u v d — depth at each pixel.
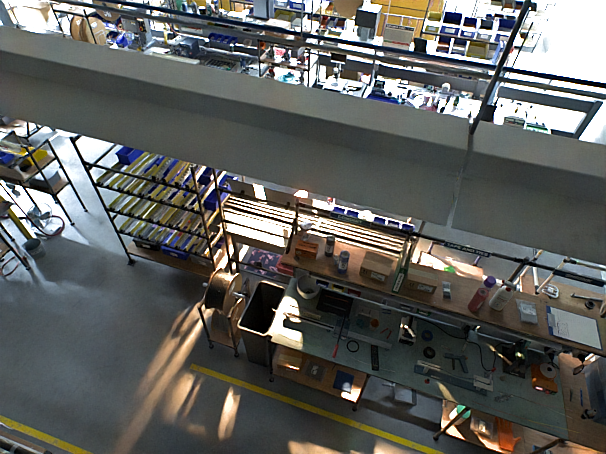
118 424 3.418
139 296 4.288
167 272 4.517
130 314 4.137
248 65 6.134
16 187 5.372
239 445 3.343
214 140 0.802
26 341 3.896
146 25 6.026
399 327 3.170
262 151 0.783
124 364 3.775
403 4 7.964
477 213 0.701
